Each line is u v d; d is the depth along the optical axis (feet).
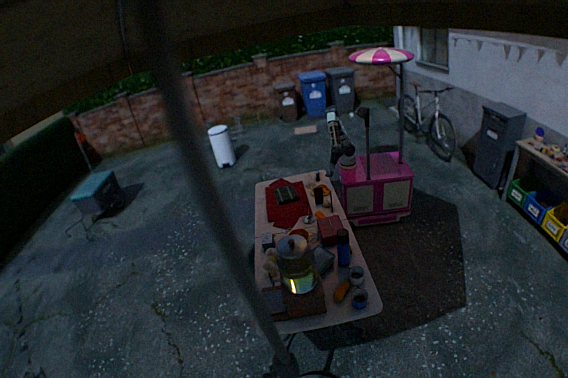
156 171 16.385
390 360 4.905
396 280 6.826
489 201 8.550
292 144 16.124
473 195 9.072
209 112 20.645
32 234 11.911
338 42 18.719
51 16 1.490
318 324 3.923
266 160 14.839
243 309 6.898
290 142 16.439
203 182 1.209
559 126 6.045
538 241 6.267
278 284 4.792
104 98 20.263
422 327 5.400
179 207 12.115
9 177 11.499
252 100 20.583
